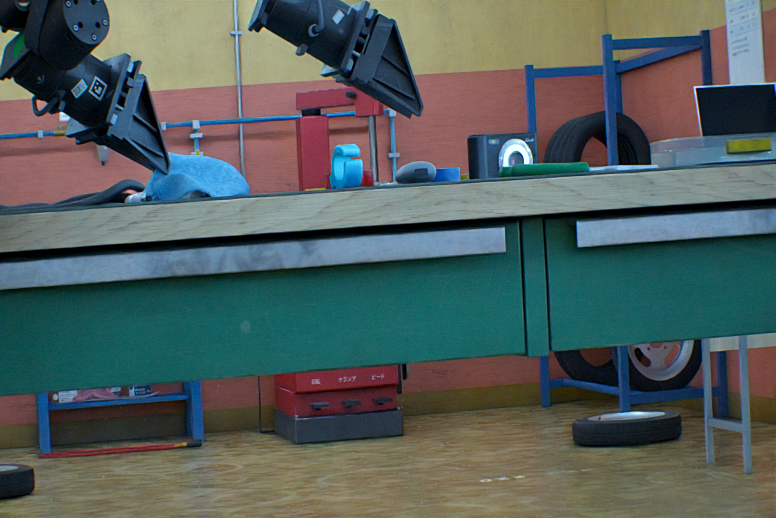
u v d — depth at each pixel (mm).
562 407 11114
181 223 2147
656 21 10617
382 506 7418
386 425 10150
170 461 9650
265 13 2385
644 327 2285
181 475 8981
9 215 2117
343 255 2193
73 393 10816
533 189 2213
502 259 2257
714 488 7201
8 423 10914
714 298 2300
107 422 11006
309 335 2220
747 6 9298
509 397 11390
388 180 11280
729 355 9787
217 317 2203
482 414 11049
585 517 6729
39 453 10438
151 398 10724
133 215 2138
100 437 10999
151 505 7930
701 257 2297
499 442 9453
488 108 11380
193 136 11042
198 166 2397
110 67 2341
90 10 2246
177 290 2196
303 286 2219
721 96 7914
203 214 2151
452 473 8321
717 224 2265
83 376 2178
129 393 10886
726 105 7907
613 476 7800
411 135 11304
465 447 9339
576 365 10874
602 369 10909
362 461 9050
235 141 11136
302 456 9463
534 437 9564
